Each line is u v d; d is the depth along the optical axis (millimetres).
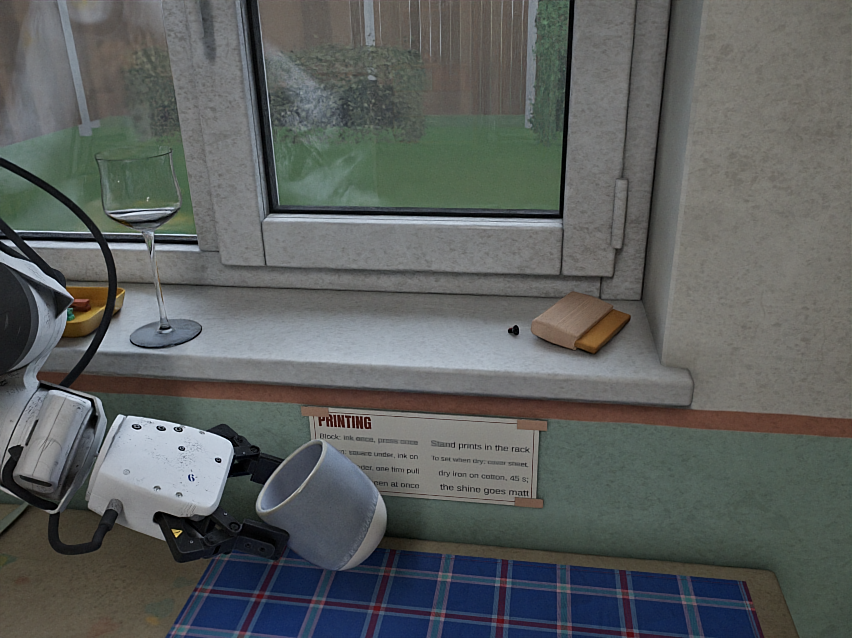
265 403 857
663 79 816
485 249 900
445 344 822
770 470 788
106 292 943
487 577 824
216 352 819
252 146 900
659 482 816
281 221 931
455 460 842
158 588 825
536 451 820
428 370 772
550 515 856
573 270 893
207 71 867
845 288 699
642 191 864
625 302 918
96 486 593
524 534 873
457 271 918
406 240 912
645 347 802
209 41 853
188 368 818
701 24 632
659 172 825
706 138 665
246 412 866
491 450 829
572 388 753
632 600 788
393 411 830
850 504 789
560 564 840
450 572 833
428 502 877
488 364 775
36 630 774
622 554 862
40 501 579
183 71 894
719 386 759
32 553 883
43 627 778
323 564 640
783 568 835
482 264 909
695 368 755
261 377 808
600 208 858
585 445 812
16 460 572
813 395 747
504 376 760
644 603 784
